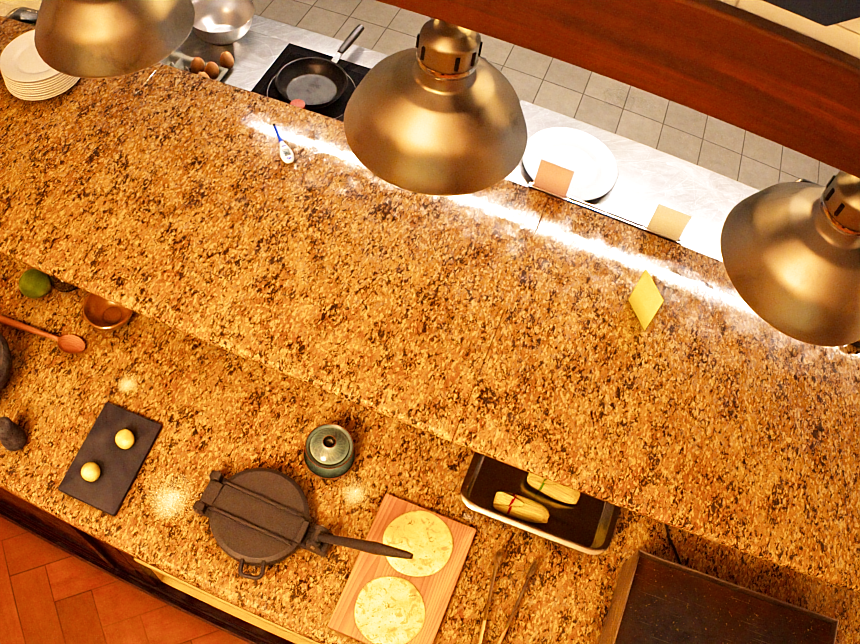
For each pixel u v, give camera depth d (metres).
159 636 2.267
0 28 1.897
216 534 1.523
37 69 1.735
